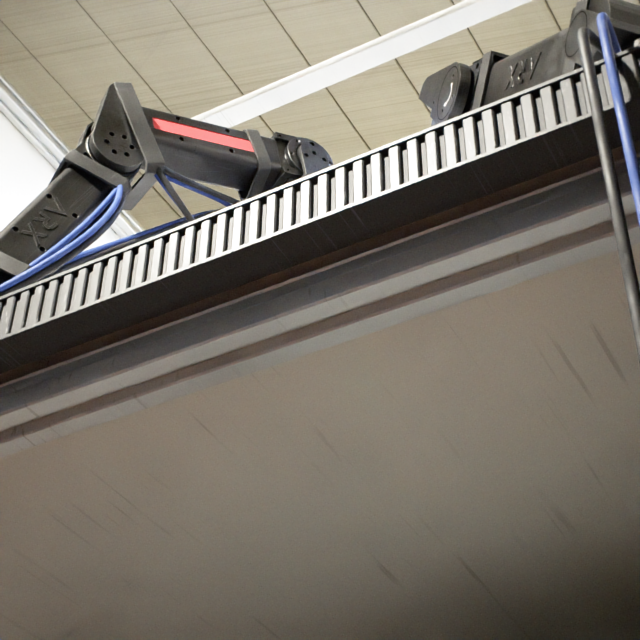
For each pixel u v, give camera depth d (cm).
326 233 79.7
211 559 113.8
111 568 115.1
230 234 82.9
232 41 322.3
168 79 331.5
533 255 77.9
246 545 112.0
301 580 116.7
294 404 96.2
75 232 118.3
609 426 98.2
